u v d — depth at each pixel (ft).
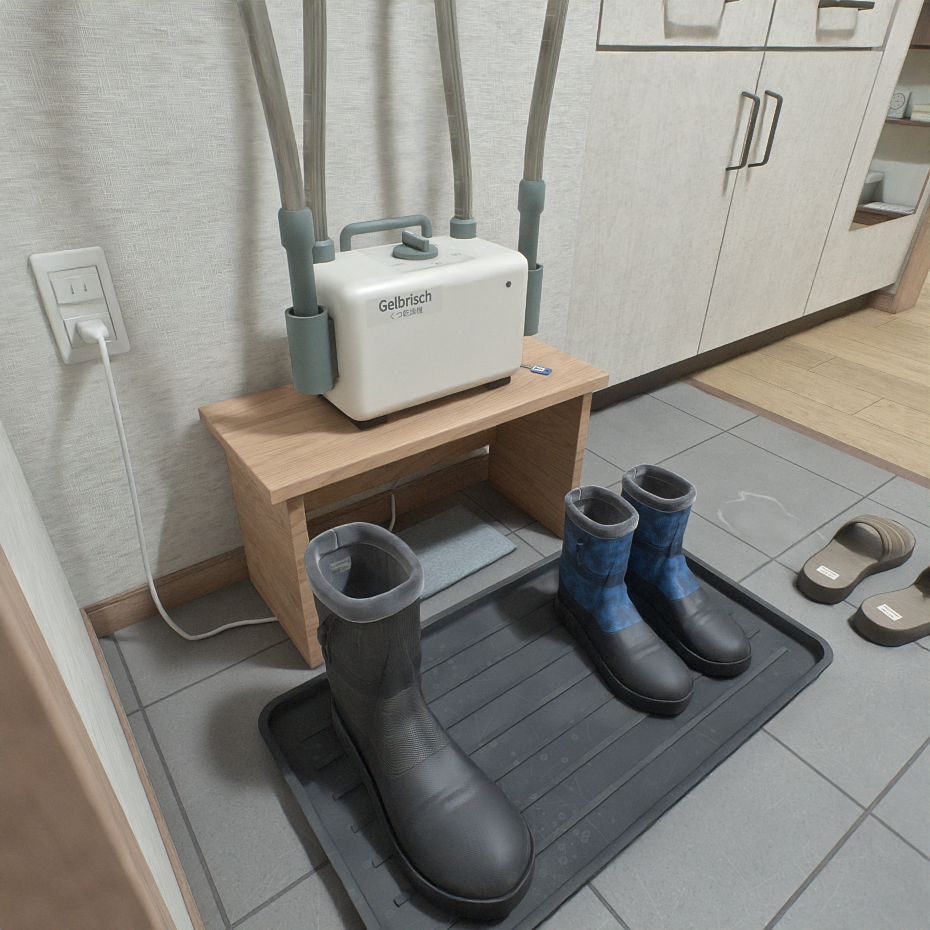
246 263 2.693
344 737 2.487
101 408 2.605
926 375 5.582
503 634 3.059
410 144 2.892
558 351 3.389
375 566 2.376
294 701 2.684
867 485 4.177
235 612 3.170
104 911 0.327
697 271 4.623
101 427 2.637
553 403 3.016
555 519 3.661
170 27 2.205
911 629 3.018
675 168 4.024
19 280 2.263
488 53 2.924
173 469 2.898
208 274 2.623
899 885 2.199
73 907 0.313
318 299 2.465
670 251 4.347
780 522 3.839
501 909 2.011
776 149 4.546
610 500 2.878
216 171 2.478
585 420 3.276
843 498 4.053
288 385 2.989
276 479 2.353
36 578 1.012
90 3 2.060
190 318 2.657
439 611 3.197
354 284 2.344
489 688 2.804
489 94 3.015
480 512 3.870
